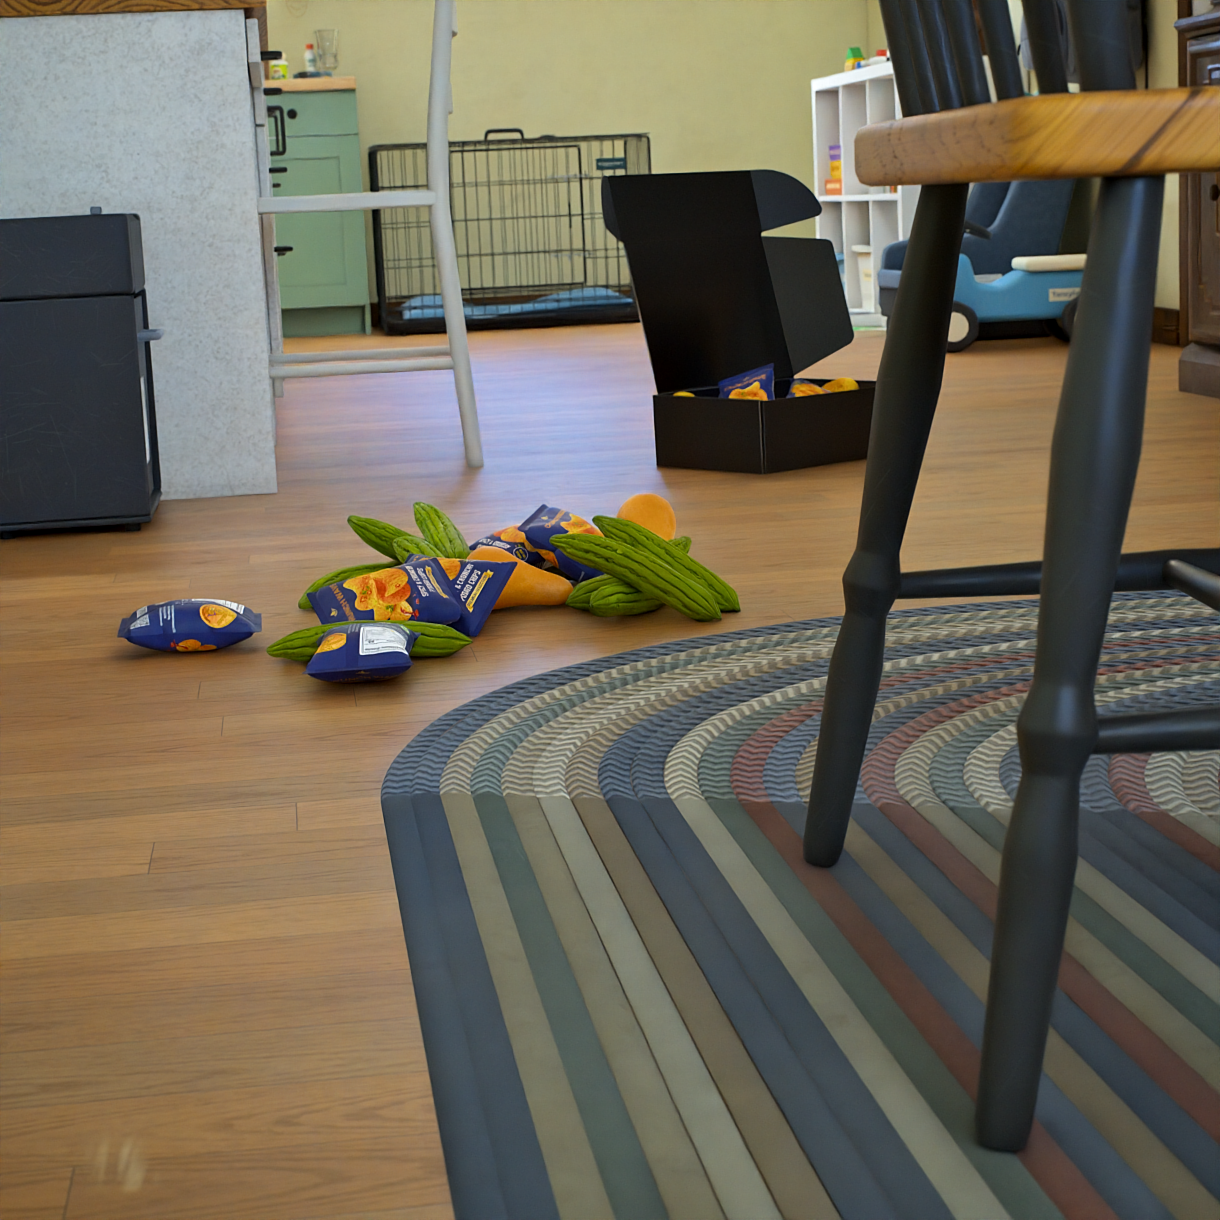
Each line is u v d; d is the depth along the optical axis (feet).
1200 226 14.904
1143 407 3.438
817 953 4.444
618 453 13.331
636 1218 3.312
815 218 29.054
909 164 4.119
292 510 11.480
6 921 4.932
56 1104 3.895
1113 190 3.423
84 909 4.991
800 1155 3.514
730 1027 4.071
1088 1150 3.473
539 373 19.747
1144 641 7.202
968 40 3.983
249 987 4.438
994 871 4.891
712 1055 3.931
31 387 10.777
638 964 4.409
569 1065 3.918
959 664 6.995
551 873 5.027
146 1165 3.627
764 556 9.346
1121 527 3.440
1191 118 3.355
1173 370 17.092
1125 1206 3.282
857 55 25.692
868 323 23.131
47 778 6.183
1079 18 3.377
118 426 10.857
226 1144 3.694
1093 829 5.174
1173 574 4.797
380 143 28.217
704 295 12.901
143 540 10.663
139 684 7.373
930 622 7.679
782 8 28.595
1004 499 10.670
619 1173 3.468
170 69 11.807
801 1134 3.591
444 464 13.190
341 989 4.402
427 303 27.156
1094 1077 3.756
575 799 5.661
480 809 5.597
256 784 6.011
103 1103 3.890
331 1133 3.718
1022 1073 3.461
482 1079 3.873
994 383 16.716
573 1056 3.950
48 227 10.676
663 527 8.701
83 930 4.844
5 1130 3.794
